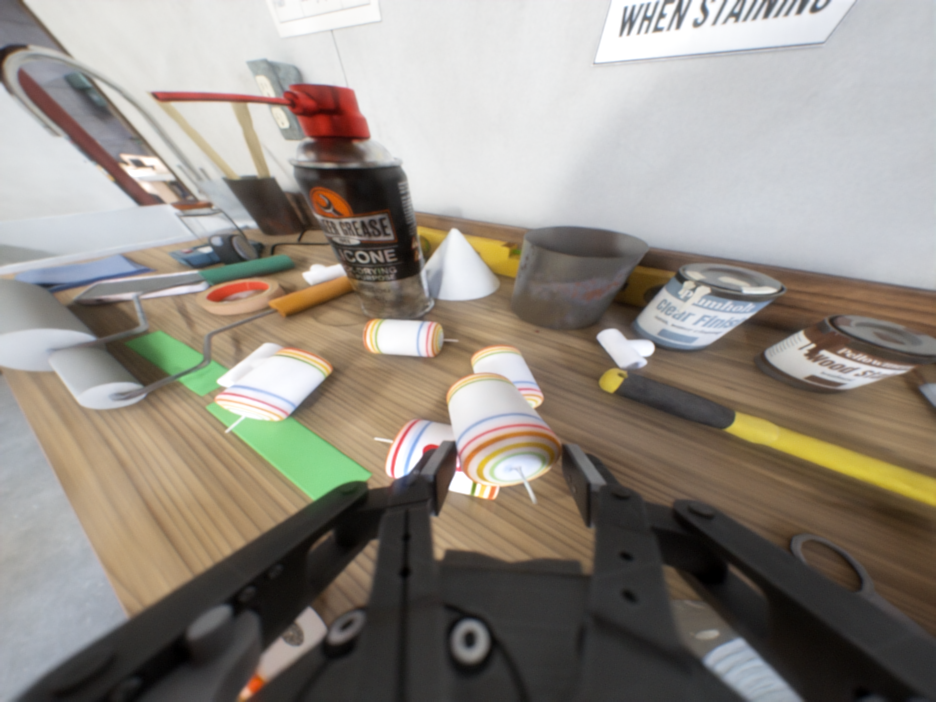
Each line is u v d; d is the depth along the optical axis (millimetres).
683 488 174
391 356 275
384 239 233
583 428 209
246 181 505
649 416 219
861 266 262
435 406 224
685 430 209
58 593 654
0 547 725
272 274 434
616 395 237
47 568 692
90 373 210
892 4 166
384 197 206
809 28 184
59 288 376
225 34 407
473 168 377
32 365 231
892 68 181
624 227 340
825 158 223
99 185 1336
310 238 592
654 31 216
